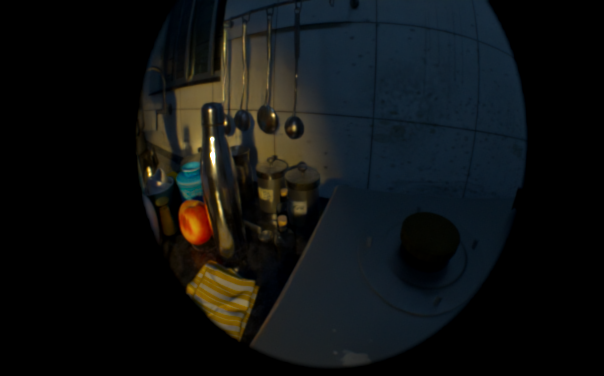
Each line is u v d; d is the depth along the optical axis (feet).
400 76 1.410
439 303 0.404
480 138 1.291
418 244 0.589
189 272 0.712
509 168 1.214
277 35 1.619
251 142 1.908
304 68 1.610
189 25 2.406
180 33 2.553
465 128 1.323
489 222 0.759
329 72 1.559
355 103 1.549
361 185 1.663
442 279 0.514
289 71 1.652
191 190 1.161
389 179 1.584
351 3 1.381
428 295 0.463
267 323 0.384
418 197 1.136
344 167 1.675
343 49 1.491
